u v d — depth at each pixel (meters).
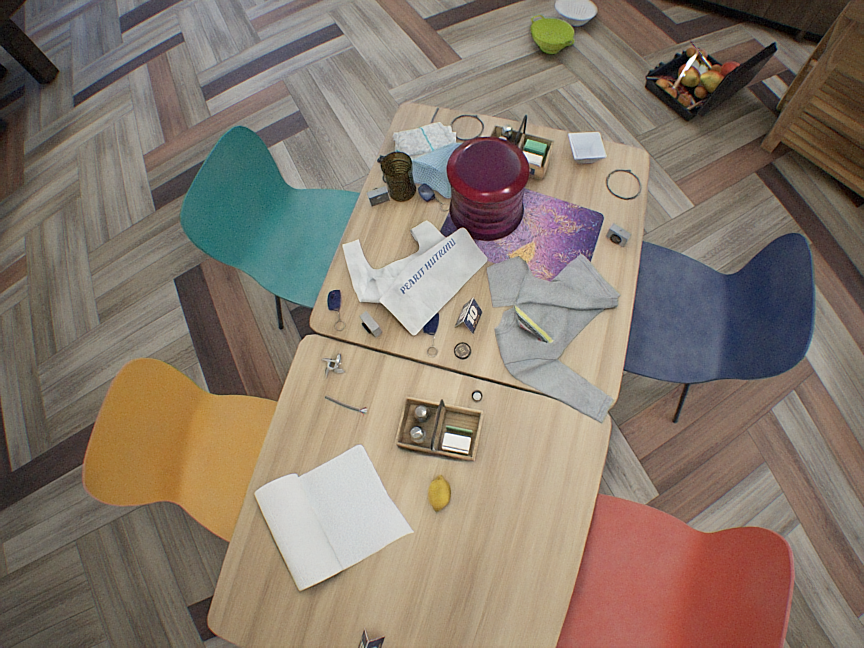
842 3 2.067
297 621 0.907
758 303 1.214
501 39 2.467
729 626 0.894
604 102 2.256
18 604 1.597
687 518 1.575
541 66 2.371
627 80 2.305
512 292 1.125
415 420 1.037
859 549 1.439
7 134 2.667
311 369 1.102
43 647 1.531
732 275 1.356
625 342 1.066
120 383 1.070
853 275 1.835
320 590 0.929
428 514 0.972
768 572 0.850
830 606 1.383
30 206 2.377
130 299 2.073
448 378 1.070
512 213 1.103
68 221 2.292
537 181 1.233
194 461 1.319
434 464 1.007
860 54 1.423
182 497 1.275
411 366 1.086
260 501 0.919
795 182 2.027
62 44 2.987
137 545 1.676
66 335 2.039
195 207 1.261
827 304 1.801
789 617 1.391
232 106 2.450
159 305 2.047
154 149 2.400
